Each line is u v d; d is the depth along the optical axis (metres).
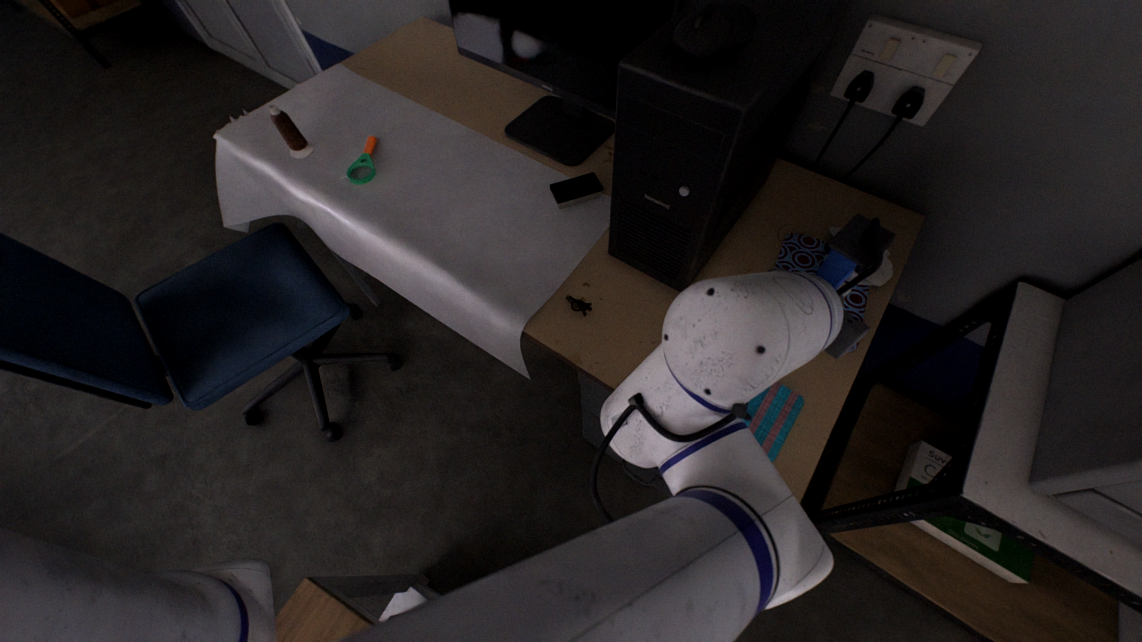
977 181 0.821
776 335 0.294
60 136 2.238
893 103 0.781
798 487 0.607
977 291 0.974
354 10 1.556
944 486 0.702
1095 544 0.621
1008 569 0.997
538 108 1.033
